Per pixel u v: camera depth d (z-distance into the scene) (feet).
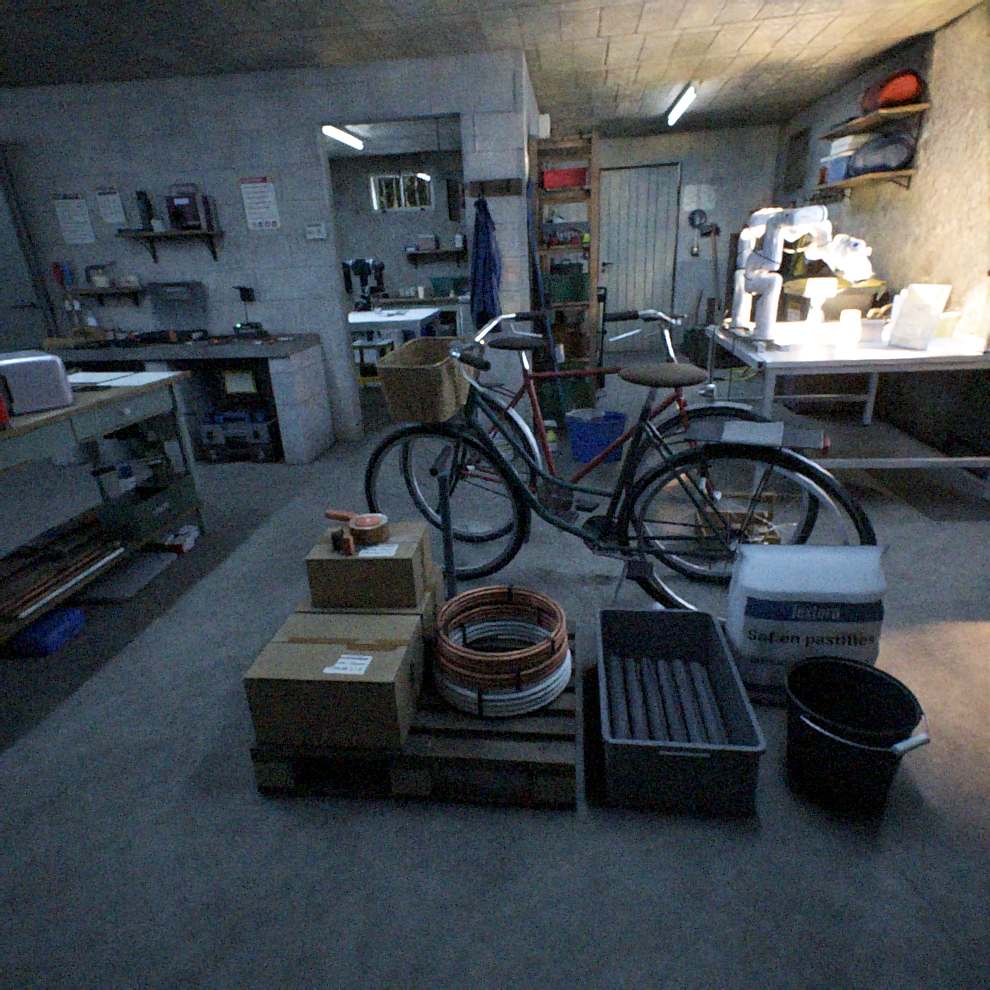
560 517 7.862
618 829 4.817
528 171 13.507
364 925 4.244
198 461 14.273
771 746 5.522
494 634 6.338
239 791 5.350
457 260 24.681
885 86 12.947
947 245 12.234
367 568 5.681
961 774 5.183
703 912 4.217
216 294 14.303
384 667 4.965
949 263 12.174
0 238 13.962
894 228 14.187
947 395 12.189
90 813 5.241
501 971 3.939
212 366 14.903
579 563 8.811
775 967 3.901
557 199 15.602
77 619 7.790
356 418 15.077
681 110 17.091
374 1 9.443
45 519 11.404
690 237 23.565
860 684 5.248
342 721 4.997
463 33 10.983
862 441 13.248
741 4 10.469
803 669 5.301
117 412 8.414
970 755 5.361
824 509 10.127
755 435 5.917
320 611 5.825
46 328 14.577
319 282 13.926
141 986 3.994
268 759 5.175
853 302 14.286
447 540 7.030
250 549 9.784
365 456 14.019
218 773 5.550
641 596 7.916
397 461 13.567
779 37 12.367
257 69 12.508
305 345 13.593
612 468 12.459
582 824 4.871
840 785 4.797
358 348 19.965
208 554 9.694
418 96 12.432
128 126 13.283
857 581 5.496
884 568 8.297
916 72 12.812
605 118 19.097
